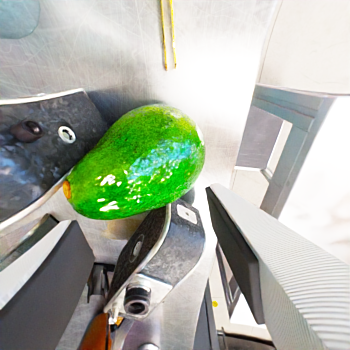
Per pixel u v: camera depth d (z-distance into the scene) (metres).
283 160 0.259
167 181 0.106
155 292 0.166
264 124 0.797
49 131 0.097
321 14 0.844
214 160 0.193
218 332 0.782
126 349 0.377
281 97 0.275
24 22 0.142
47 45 0.146
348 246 0.278
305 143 0.217
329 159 0.213
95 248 0.252
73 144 0.109
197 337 0.733
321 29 0.863
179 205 0.185
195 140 0.122
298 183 0.228
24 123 0.079
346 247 0.279
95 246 0.250
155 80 0.158
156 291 0.165
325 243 0.277
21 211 0.074
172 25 0.134
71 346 0.355
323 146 0.206
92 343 0.291
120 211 0.093
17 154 0.077
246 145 0.840
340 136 0.201
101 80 0.157
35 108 0.095
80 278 0.055
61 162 0.095
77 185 0.084
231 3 0.135
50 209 0.220
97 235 0.241
